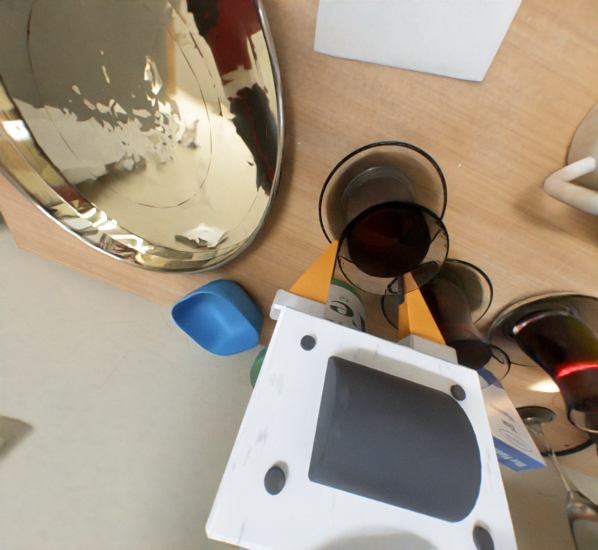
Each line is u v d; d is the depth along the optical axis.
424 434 0.066
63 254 0.316
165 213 0.248
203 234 0.254
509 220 0.194
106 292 0.332
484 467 0.081
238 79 0.171
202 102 0.184
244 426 0.071
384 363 0.094
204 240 0.259
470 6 0.133
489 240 0.206
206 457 0.238
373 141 0.180
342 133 0.181
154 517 0.196
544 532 0.306
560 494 0.357
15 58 0.190
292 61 0.162
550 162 0.168
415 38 0.144
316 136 0.185
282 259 0.257
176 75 0.177
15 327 0.261
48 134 0.222
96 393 0.244
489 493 0.076
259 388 0.077
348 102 0.169
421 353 0.101
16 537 0.167
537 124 0.158
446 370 0.099
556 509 0.336
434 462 0.064
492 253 0.212
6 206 0.285
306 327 0.094
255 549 0.058
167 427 0.244
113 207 0.255
